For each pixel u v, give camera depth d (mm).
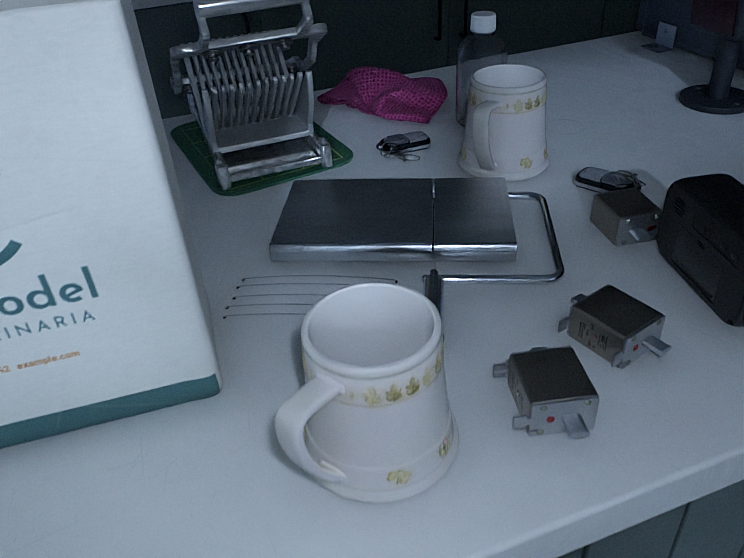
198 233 660
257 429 444
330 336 412
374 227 602
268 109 787
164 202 379
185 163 798
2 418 429
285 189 727
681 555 595
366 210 628
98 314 407
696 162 722
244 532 380
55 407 437
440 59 2144
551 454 413
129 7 402
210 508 395
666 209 554
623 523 401
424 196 644
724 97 842
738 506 581
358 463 379
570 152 761
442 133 826
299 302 557
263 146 793
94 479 418
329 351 418
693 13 806
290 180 743
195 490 406
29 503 406
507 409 445
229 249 632
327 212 629
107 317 410
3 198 351
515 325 516
